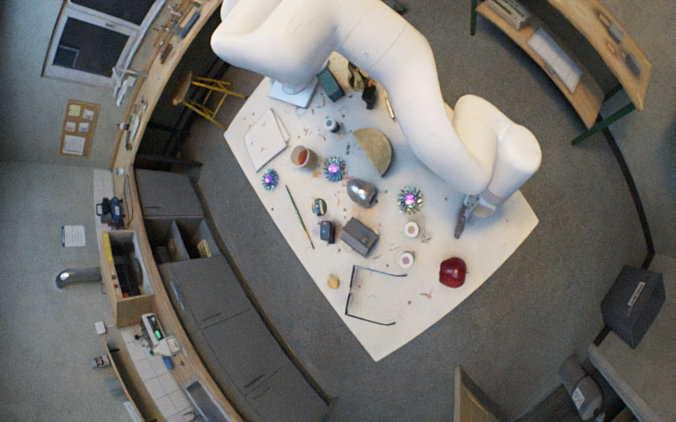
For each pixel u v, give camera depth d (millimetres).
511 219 502
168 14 1166
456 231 553
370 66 237
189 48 1642
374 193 614
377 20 195
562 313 988
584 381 544
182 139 2446
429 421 1345
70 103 830
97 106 1166
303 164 658
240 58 229
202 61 1879
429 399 1367
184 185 2012
